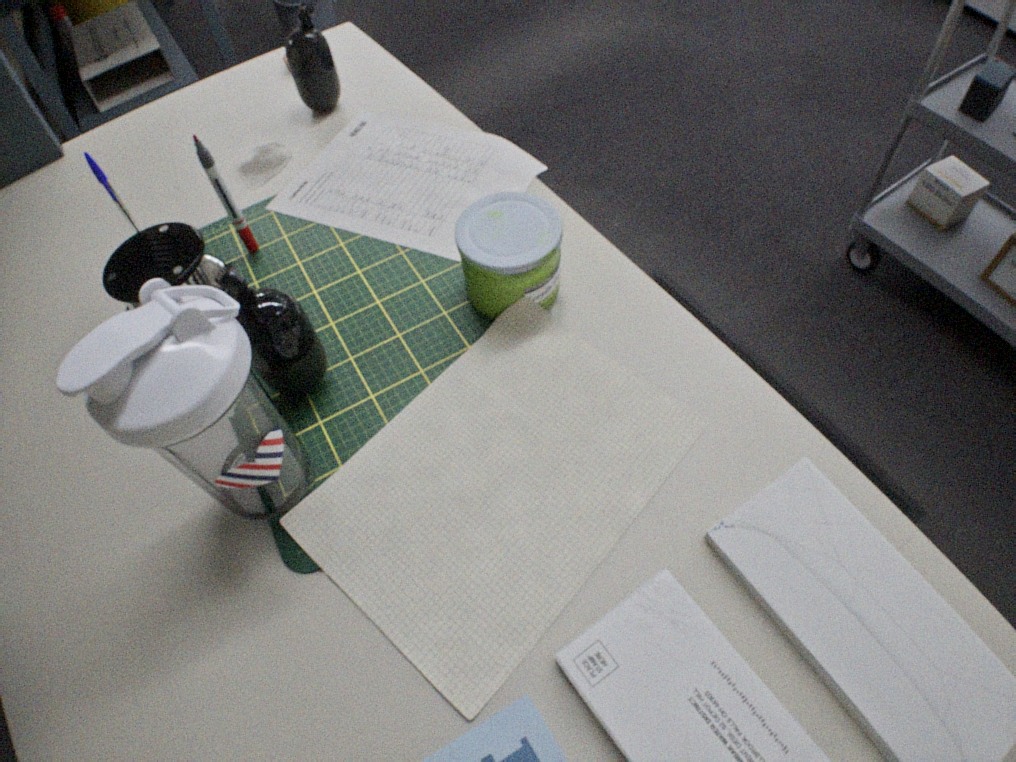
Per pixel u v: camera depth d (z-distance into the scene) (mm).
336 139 742
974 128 1173
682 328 541
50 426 527
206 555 450
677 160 1921
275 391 500
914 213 1520
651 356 526
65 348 580
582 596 417
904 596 383
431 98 780
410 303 576
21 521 474
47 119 1962
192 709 387
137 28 2057
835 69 2208
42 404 542
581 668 377
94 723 383
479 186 670
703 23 2449
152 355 309
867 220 1512
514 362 529
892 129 1975
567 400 503
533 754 357
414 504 460
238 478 385
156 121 812
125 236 671
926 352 1449
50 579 444
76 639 417
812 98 2095
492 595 420
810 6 2526
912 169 1849
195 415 314
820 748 351
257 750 372
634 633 387
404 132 739
